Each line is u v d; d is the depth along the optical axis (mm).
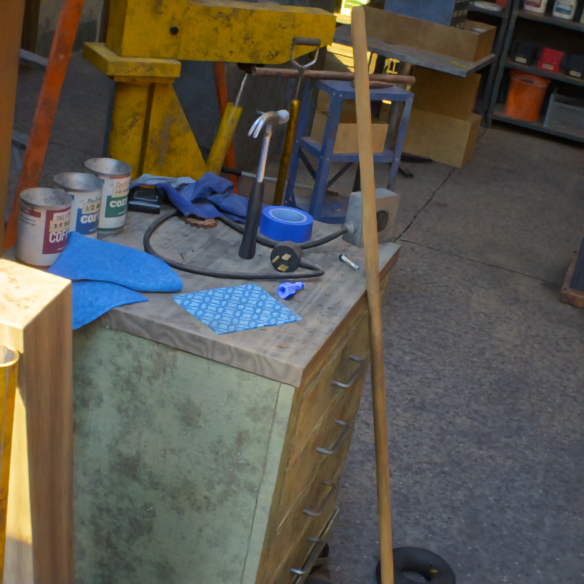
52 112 4110
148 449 2153
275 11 4357
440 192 6460
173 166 4474
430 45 6432
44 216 2093
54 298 1607
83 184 2299
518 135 8131
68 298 1651
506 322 4861
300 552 2580
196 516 2171
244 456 2086
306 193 6009
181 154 4468
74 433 2200
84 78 7463
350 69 8366
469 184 6720
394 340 4490
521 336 4749
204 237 2458
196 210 2533
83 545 2294
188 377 2067
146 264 2184
